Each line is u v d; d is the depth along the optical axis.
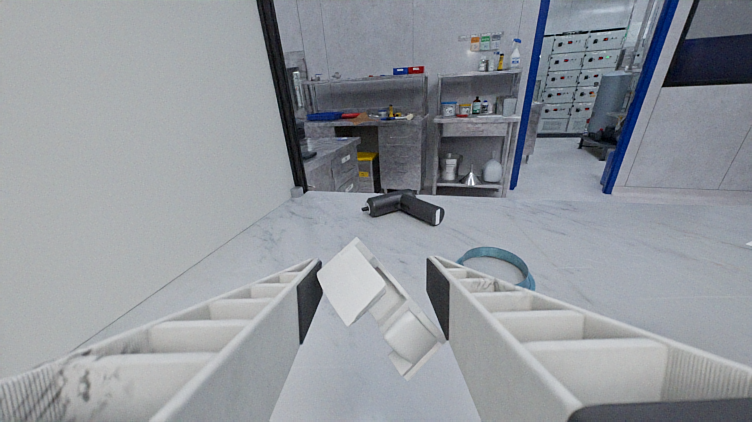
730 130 2.392
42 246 0.306
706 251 0.458
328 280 0.087
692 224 0.543
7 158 0.279
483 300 0.064
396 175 2.861
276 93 0.704
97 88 0.347
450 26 2.624
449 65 2.770
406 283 0.422
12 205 0.283
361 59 2.977
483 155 3.064
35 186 0.299
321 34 2.978
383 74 2.982
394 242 0.537
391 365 0.297
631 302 0.363
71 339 0.335
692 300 0.361
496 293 0.065
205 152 0.509
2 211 0.277
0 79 0.272
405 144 2.688
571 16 5.318
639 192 2.794
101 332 0.362
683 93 2.371
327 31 2.948
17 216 0.287
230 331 0.051
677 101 2.405
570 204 0.659
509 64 2.508
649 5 3.862
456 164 2.897
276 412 0.259
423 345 0.085
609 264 0.439
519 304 0.064
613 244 0.492
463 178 2.883
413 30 2.723
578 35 5.057
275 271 0.468
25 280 0.295
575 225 0.563
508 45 2.564
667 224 0.548
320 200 0.769
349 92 3.171
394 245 0.527
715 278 0.397
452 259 0.474
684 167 2.600
